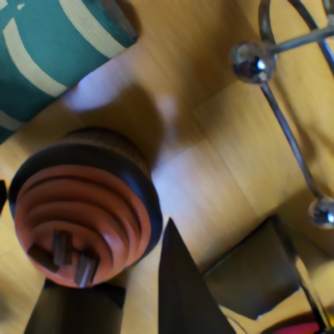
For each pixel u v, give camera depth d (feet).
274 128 0.421
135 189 0.332
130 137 0.446
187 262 0.277
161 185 0.470
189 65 0.401
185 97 0.418
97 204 0.304
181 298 0.231
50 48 0.343
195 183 0.464
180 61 0.400
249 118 0.419
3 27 0.371
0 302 0.645
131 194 0.330
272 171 0.446
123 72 0.413
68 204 0.297
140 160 0.405
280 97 0.404
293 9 0.357
